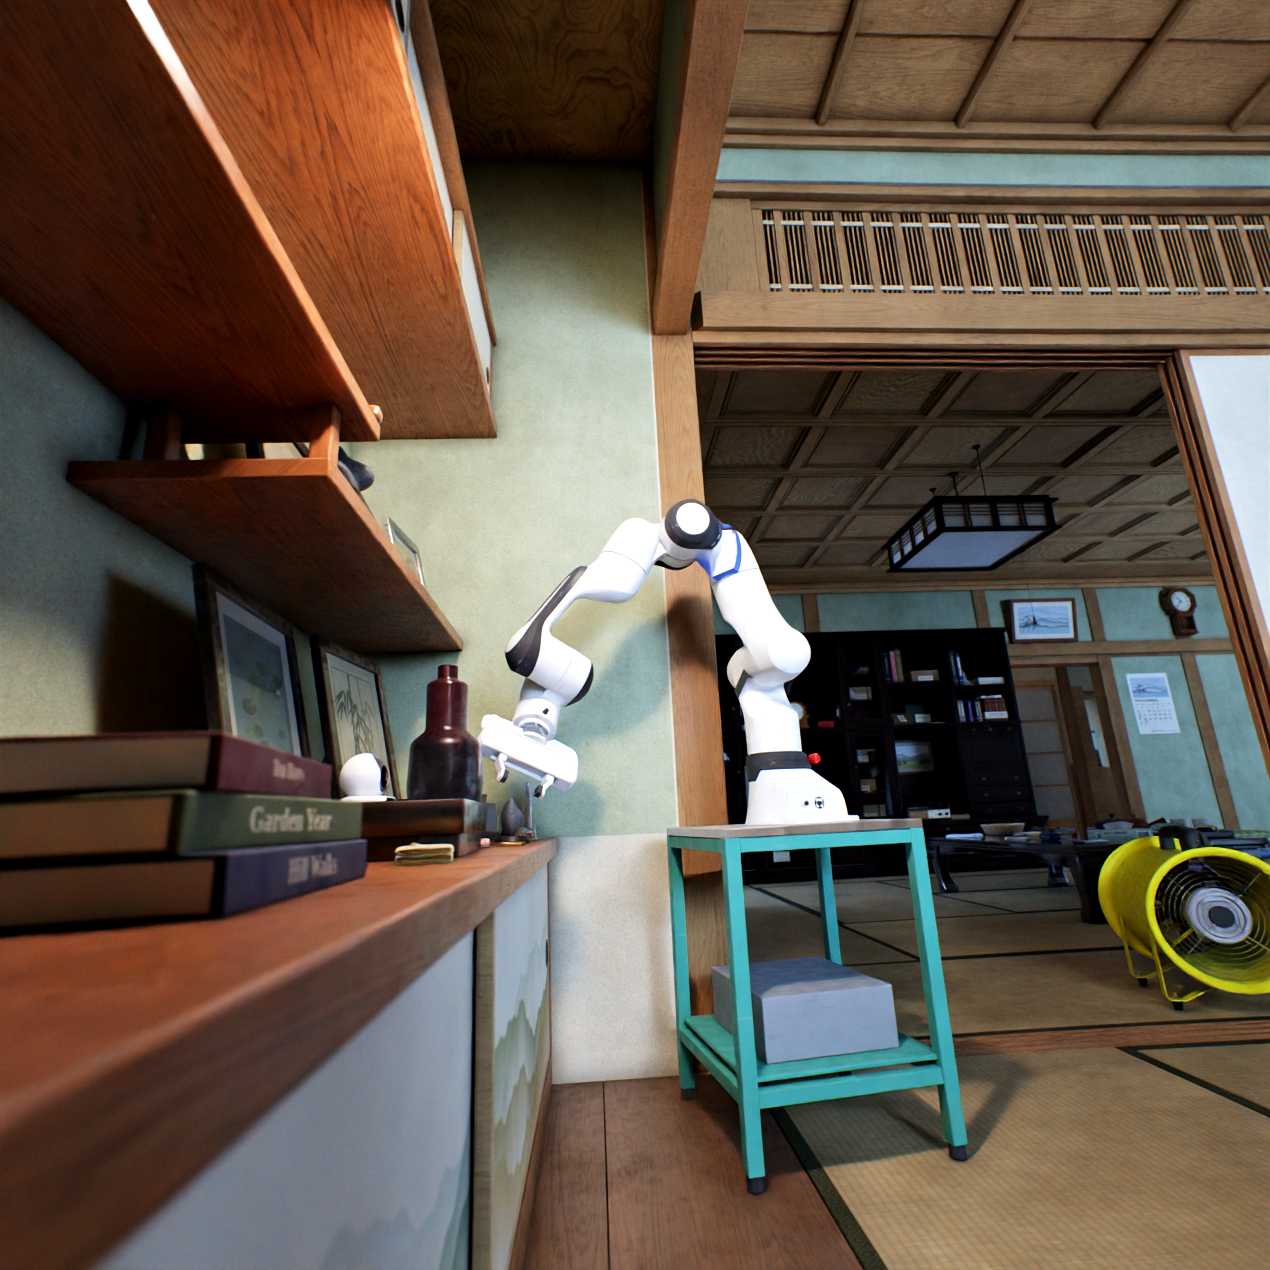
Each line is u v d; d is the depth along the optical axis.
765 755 1.400
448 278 1.346
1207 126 2.329
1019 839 3.878
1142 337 2.135
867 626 6.872
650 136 2.124
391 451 1.895
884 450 4.442
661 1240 0.951
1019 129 2.280
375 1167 0.412
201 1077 0.153
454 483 1.881
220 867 0.323
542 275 2.071
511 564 1.831
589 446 1.933
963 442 4.380
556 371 1.989
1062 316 2.108
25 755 0.332
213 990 0.173
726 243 2.189
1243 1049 1.575
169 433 0.957
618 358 2.012
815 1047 1.183
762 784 1.394
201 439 1.054
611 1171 1.140
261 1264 0.275
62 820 0.321
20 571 0.777
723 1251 0.922
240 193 0.656
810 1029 1.189
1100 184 2.293
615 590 1.438
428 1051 0.545
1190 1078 1.423
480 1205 0.689
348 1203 0.368
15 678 0.767
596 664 1.776
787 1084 1.119
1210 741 6.764
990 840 3.914
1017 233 2.286
